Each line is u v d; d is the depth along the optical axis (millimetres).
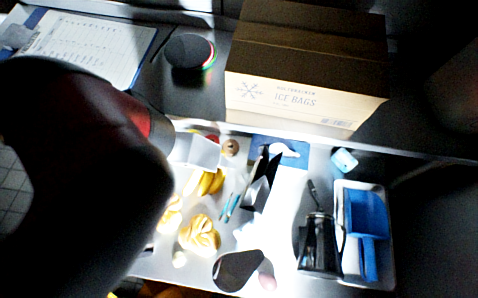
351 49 416
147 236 165
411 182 1297
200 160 366
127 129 175
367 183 961
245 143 1059
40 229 126
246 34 427
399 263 1293
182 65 494
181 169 1009
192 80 523
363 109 412
